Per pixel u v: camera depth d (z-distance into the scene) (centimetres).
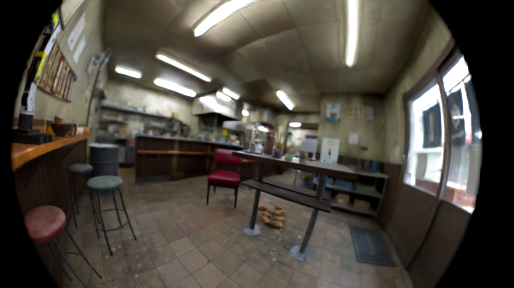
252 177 308.0
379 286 33.1
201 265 71.9
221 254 87.4
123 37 97.8
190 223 121.5
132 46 122.8
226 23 105.7
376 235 97.3
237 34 122.8
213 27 110.8
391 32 49.9
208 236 107.2
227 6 79.9
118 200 117.6
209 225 125.1
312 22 86.4
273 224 135.8
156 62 179.5
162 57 161.2
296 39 116.7
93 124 158.5
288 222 147.4
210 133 455.2
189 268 66.4
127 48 123.7
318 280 60.2
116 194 128.2
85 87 84.7
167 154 231.6
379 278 40.4
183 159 263.0
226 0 74.2
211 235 109.5
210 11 87.3
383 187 131.1
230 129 530.5
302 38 112.7
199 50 156.0
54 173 34.4
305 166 75.3
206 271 67.4
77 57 40.8
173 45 139.8
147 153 198.6
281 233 124.4
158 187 191.7
